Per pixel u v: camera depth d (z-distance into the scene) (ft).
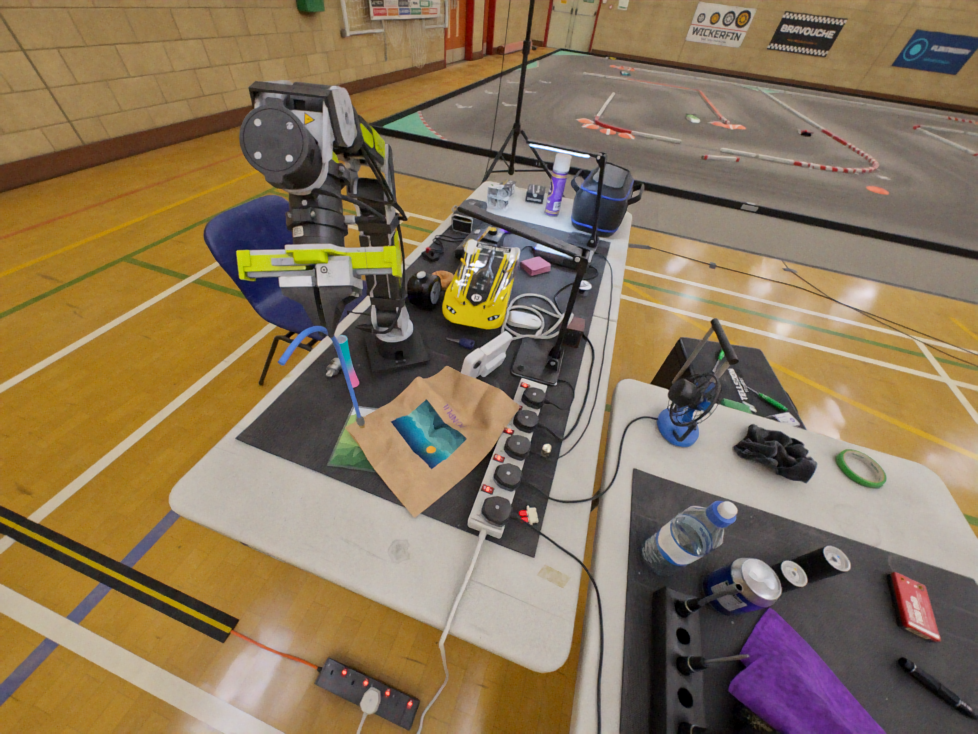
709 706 1.694
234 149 12.506
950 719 1.741
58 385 5.410
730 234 11.315
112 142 10.832
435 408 2.630
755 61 40.193
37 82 9.187
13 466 4.545
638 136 18.705
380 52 20.648
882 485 2.570
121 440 4.908
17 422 4.951
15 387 5.321
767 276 9.698
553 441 2.618
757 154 17.756
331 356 2.993
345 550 2.020
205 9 12.114
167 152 11.802
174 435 5.027
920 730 1.703
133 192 9.728
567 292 3.950
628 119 21.238
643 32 41.452
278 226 4.761
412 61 23.738
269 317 4.652
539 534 2.158
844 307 8.962
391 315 2.642
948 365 7.719
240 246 4.366
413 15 21.812
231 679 3.393
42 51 9.115
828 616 1.999
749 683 1.660
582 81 29.329
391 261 1.358
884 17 35.469
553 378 2.985
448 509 2.215
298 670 3.478
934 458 5.955
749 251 10.604
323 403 2.666
